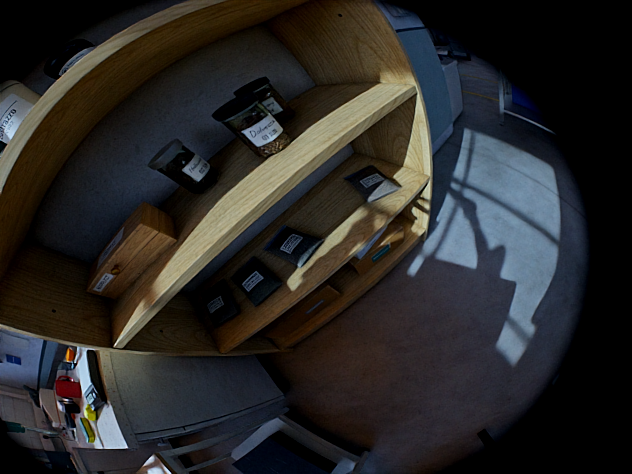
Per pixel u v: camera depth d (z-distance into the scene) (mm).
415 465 317
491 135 727
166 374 570
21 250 336
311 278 593
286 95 453
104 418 322
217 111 278
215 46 270
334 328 990
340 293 908
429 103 671
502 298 541
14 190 145
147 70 209
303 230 686
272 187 303
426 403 537
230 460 789
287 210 768
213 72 334
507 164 639
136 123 359
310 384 897
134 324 357
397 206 530
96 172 393
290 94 454
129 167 430
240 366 877
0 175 99
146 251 379
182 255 353
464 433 304
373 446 524
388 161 605
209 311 719
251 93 242
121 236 367
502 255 604
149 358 585
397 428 532
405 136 427
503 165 661
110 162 396
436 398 524
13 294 249
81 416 411
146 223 341
